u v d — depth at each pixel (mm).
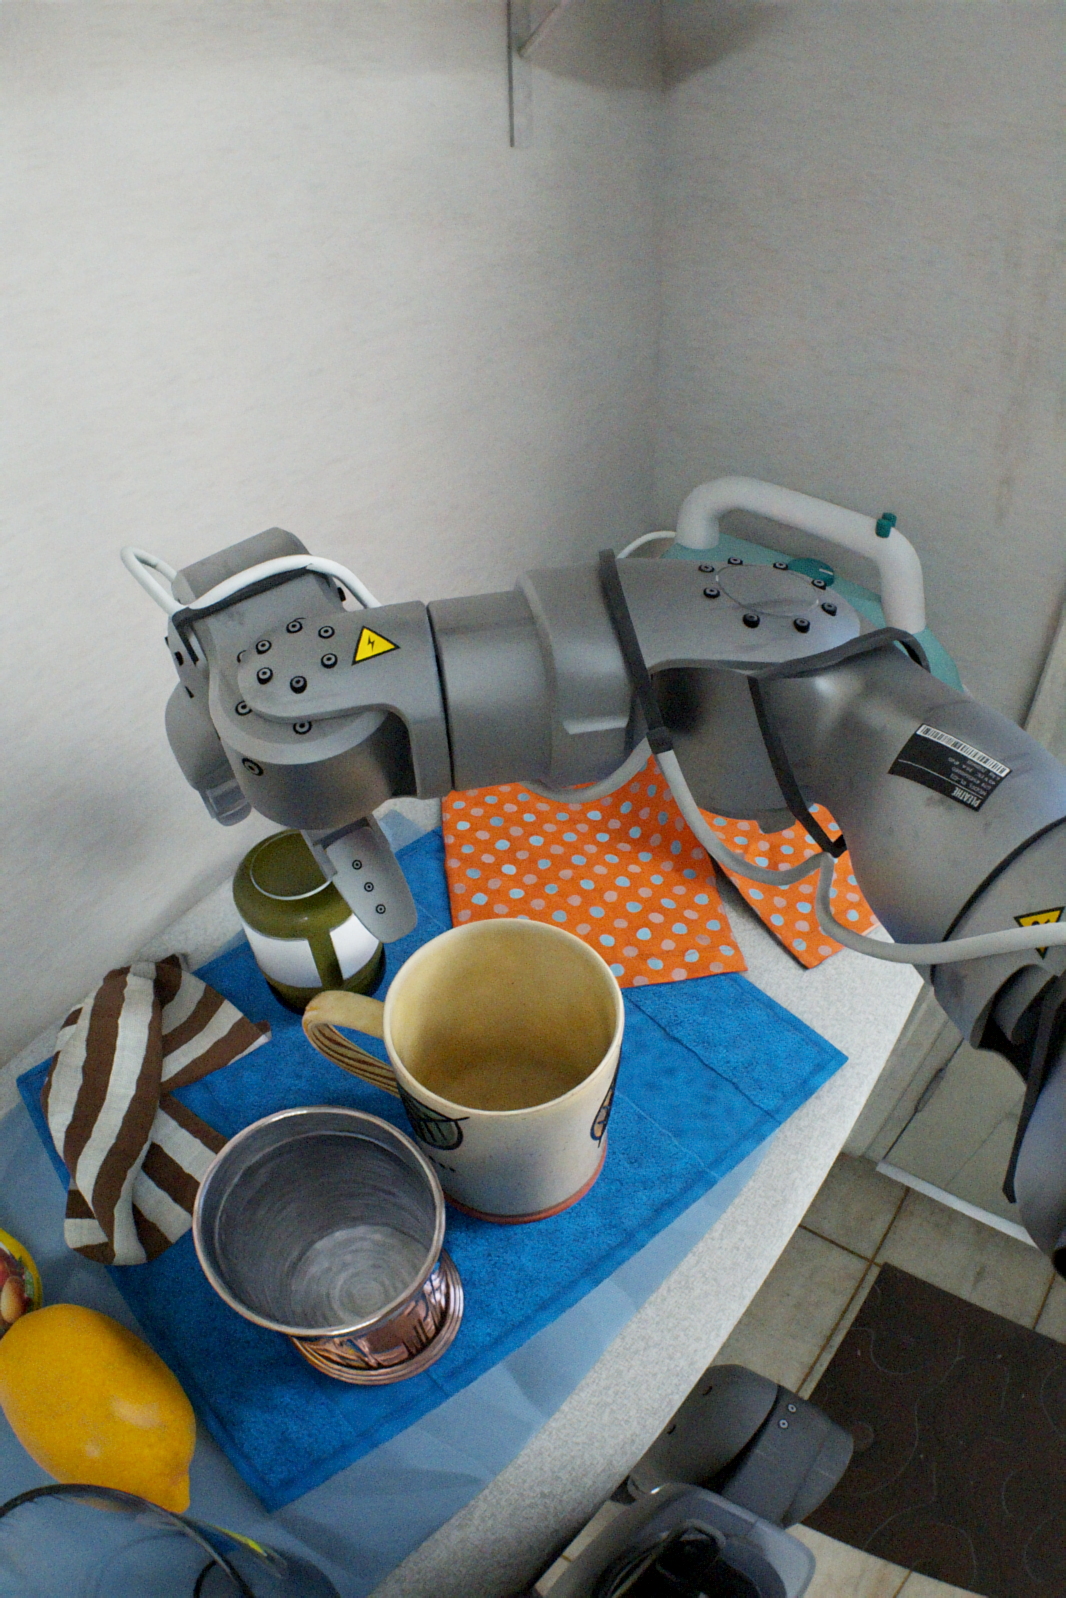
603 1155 371
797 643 235
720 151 572
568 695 238
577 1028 363
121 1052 385
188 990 436
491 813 542
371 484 533
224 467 434
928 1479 836
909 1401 933
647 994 442
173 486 413
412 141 412
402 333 491
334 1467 267
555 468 689
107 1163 342
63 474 355
